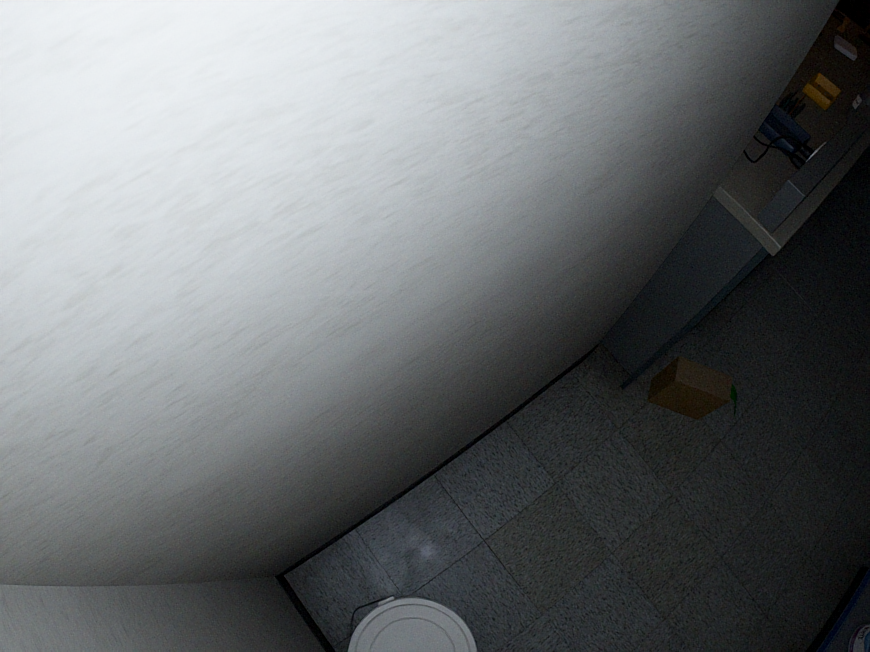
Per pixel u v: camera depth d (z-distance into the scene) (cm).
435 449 119.2
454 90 25.0
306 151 22.2
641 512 152.8
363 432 66.5
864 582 127.6
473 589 141.2
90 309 20.3
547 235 51.5
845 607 128.7
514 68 26.3
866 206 228.9
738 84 52.4
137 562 50.9
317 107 20.4
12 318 17.3
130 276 20.7
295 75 18.3
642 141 47.4
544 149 36.3
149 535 46.7
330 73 19.3
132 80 14.0
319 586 139.5
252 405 39.2
